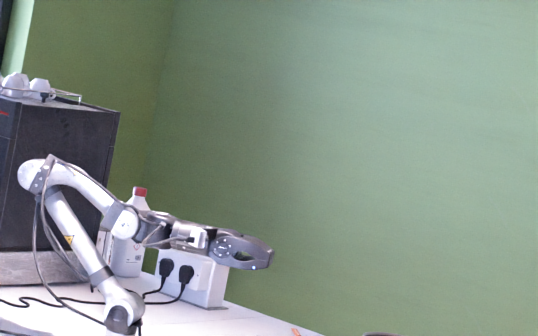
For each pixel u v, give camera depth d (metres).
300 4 7.271
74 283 3.774
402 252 6.854
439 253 6.731
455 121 6.706
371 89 6.995
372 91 6.991
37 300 3.470
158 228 2.955
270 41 7.378
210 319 3.665
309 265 7.178
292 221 7.251
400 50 6.902
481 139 6.619
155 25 7.690
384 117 6.944
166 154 7.775
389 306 6.886
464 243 6.653
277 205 7.312
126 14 7.493
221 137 7.549
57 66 7.067
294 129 7.265
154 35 7.702
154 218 2.975
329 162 7.128
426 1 6.824
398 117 6.896
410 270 6.823
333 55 7.138
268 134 7.363
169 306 3.724
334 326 7.073
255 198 7.398
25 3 6.882
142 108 7.755
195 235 2.847
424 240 6.783
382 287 6.914
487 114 6.605
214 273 3.777
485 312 6.572
